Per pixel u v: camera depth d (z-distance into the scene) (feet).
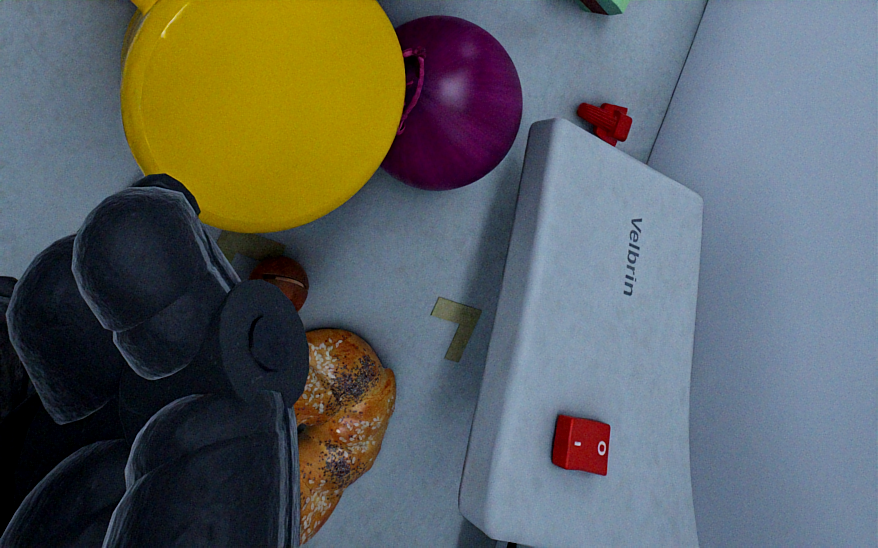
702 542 0.878
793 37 1.131
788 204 0.991
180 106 0.528
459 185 0.824
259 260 0.884
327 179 0.592
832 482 0.811
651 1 1.250
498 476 0.641
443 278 1.030
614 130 1.142
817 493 0.816
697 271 0.935
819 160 0.986
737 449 0.880
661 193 0.935
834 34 1.070
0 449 0.250
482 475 0.653
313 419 0.840
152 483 0.185
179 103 0.528
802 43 1.111
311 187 0.585
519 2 1.095
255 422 0.198
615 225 0.855
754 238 1.007
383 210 0.976
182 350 0.203
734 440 0.887
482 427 0.687
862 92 0.983
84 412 0.234
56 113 0.758
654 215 0.911
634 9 1.228
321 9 0.587
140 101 0.515
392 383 0.924
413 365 1.005
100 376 0.233
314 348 0.872
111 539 0.186
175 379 0.205
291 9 0.573
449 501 1.043
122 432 0.231
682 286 0.904
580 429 0.690
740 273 0.995
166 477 0.185
